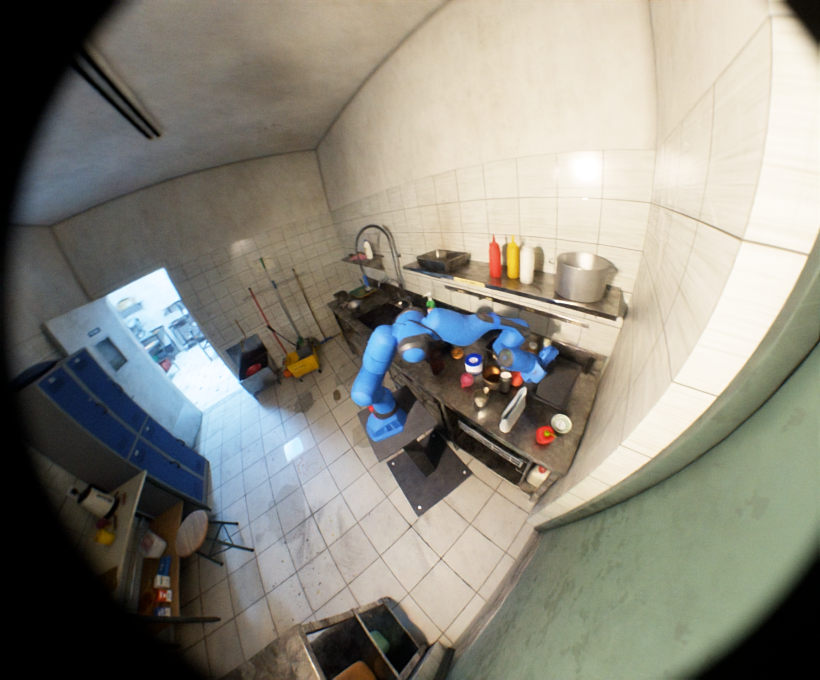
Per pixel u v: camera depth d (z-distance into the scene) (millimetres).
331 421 1835
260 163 1825
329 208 2723
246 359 2216
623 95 432
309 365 2347
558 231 877
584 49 415
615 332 863
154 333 2640
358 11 509
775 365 81
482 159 954
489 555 799
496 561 761
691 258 207
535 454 706
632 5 230
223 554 589
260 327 2338
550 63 516
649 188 533
